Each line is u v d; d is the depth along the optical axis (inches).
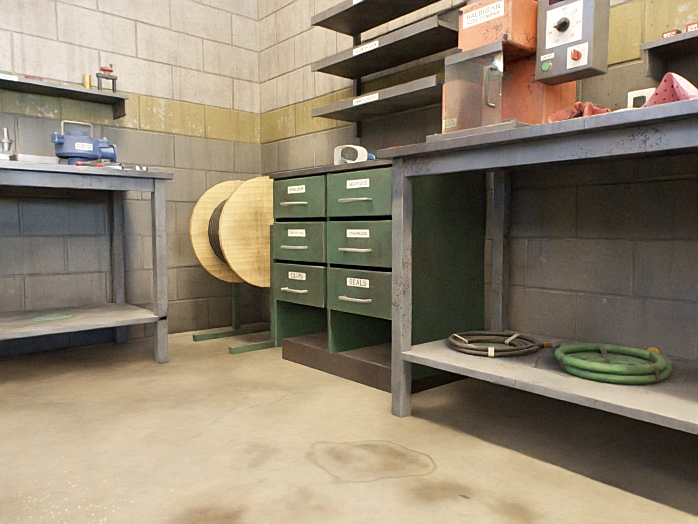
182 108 129.95
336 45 119.52
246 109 141.05
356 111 103.28
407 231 71.53
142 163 124.39
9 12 107.01
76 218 115.99
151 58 124.76
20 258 109.75
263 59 141.34
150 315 102.83
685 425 47.01
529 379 59.16
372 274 82.53
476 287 91.13
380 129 110.06
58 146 99.24
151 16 124.40
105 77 113.88
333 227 89.13
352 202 85.33
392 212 72.11
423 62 100.94
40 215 111.66
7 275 108.58
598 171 77.50
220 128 136.53
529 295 86.37
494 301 87.53
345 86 117.61
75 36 114.54
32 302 111.45
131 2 121.48
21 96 108.74
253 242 113.28
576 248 80.36
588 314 79.41
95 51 117.09
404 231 71.16
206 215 120.56
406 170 70.45
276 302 104.19
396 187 71.38
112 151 107.10
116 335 119.49
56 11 112.23
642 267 73.66
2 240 107.66
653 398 52.90
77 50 114.84
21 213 109.59
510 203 88.24
